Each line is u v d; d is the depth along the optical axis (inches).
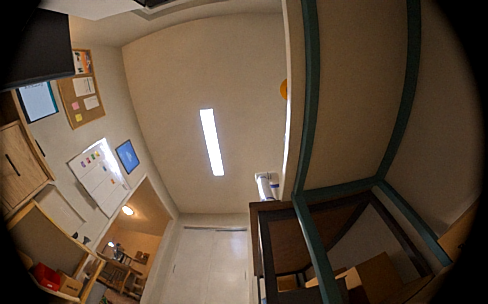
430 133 9.44
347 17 9.17
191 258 82.52
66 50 10.23
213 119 77.84
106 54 44.93
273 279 12.88
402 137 14.31
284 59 62.19
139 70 62.71
